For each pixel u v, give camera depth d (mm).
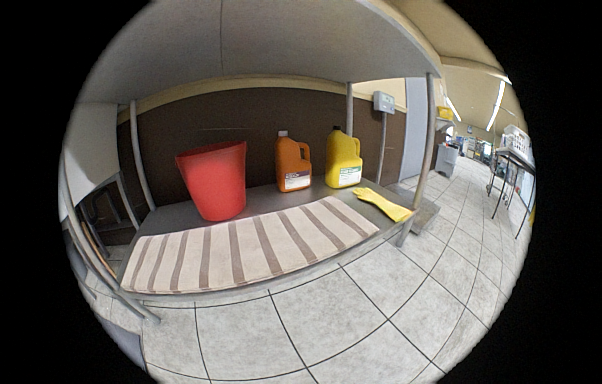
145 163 502
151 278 210
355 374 149
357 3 96
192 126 568
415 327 238
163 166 563
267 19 176
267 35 253
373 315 352
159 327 198
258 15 154
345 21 174
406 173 1496
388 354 184
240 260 334
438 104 1454
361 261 602
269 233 441
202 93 520
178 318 284
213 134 631
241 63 426
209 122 600
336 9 133
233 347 251
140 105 361
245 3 102
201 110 557
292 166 677
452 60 879
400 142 1234
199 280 255
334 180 727
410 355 136
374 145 1088
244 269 305
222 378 115
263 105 675
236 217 538
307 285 515
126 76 120
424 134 1442
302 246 380
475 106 2067
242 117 659
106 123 176
